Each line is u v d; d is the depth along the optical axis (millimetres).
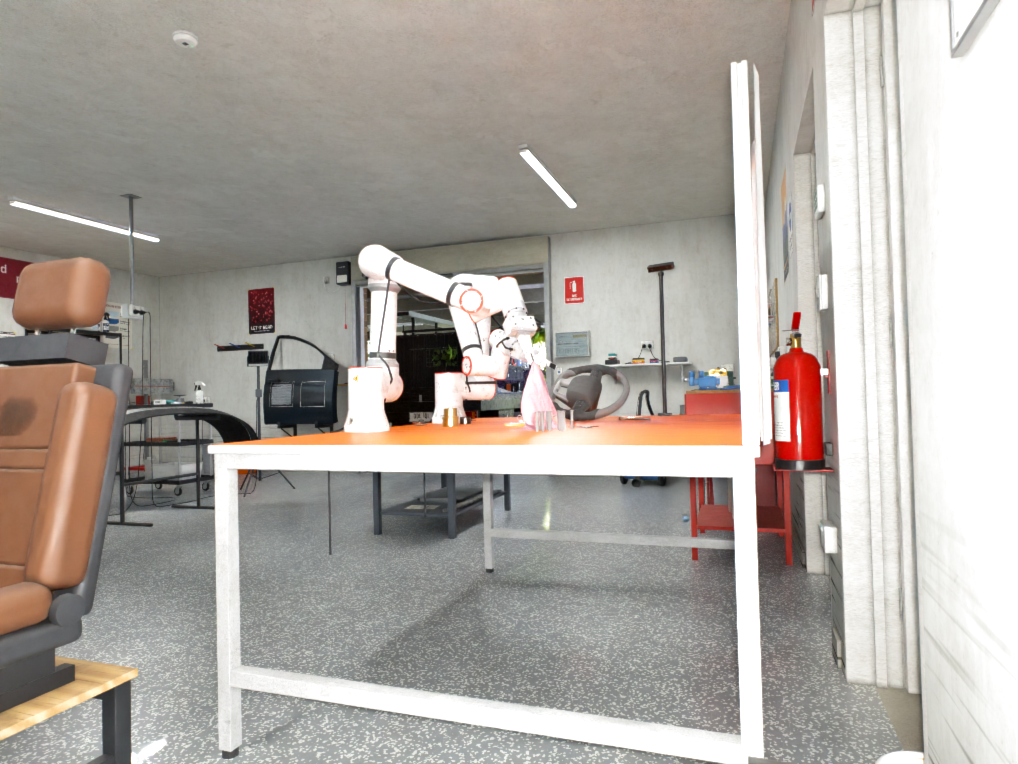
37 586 1307
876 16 1964
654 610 2674
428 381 9801
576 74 3708
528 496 5828
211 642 2436
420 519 4836
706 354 6763
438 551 3805
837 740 1649
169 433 9119
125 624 2661
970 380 826
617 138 4647
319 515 5113
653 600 2804
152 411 4956
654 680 2021
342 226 6802
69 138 4417
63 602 1325
